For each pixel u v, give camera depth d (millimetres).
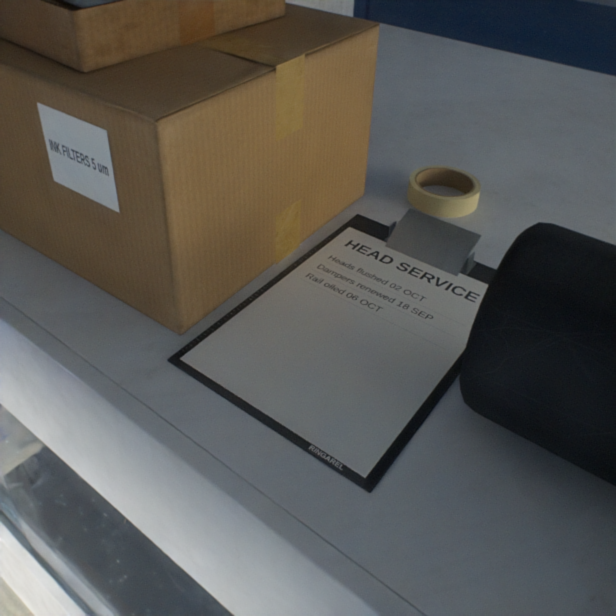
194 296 609
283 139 640
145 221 560
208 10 639
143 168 526
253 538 478
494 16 9096
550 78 1233
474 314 646
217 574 560
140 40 592
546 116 1079
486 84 1199
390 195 848
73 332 617
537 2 9814
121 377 571
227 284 649
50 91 559
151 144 505
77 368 578
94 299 659
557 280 436
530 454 511
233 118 563
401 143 980
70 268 691
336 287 678
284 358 589
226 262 632
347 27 702
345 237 757
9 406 754
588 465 449
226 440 516
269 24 702
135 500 613
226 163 577
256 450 509
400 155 946
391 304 656
